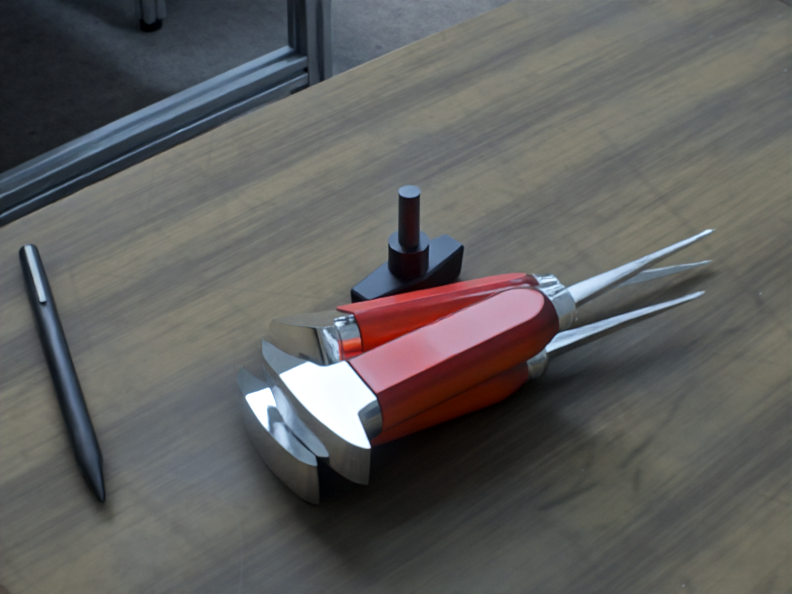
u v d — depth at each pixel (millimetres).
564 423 499
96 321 541
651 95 664
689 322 540
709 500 471
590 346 530
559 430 497
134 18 2541
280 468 473
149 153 1888
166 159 623
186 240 579
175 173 615
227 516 467
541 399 509
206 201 599
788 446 489
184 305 548
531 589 443
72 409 492
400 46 2453
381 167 617
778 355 525
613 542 457
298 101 658
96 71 2400
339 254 572
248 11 2553
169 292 554
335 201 599
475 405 494
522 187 606
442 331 473
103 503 470
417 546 457
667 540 458
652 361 523
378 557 454
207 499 472
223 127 642
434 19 2527
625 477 479
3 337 534
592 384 514
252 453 489
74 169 1811
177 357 525
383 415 456
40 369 520
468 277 561
